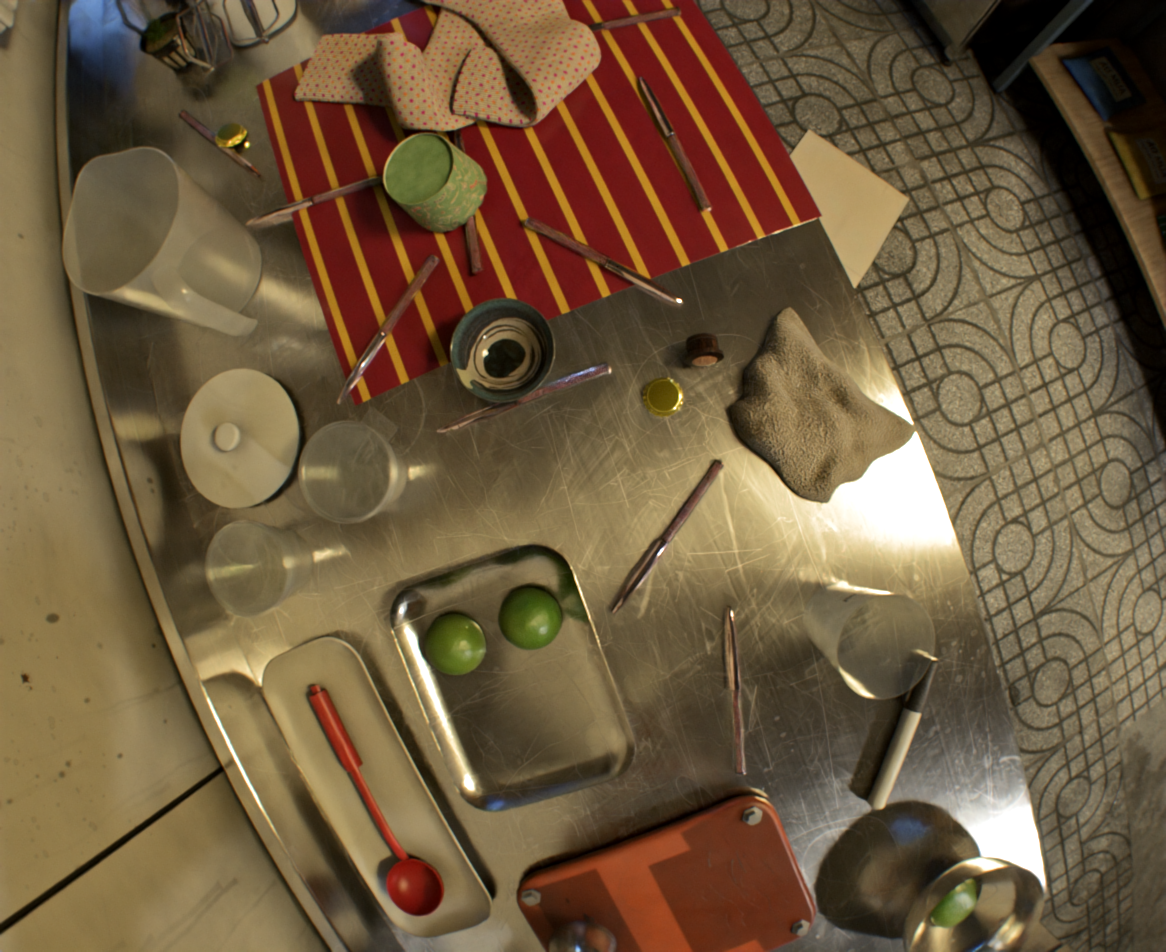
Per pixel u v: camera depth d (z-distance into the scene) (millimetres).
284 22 483
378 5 490
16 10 366
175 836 335
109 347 426
